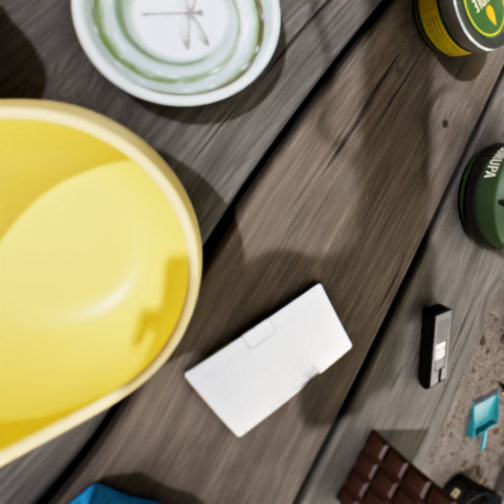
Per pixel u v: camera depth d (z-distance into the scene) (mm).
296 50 202
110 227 126
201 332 158
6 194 96
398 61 263
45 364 95
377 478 209
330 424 214
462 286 325
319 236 214
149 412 132
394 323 261
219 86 153
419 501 186
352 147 233
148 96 127
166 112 150
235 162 176
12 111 72
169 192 108
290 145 201
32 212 102
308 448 199
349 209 232
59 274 108
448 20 250
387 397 254
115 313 120
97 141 116
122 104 134
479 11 262
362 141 239
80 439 111
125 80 120
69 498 110
